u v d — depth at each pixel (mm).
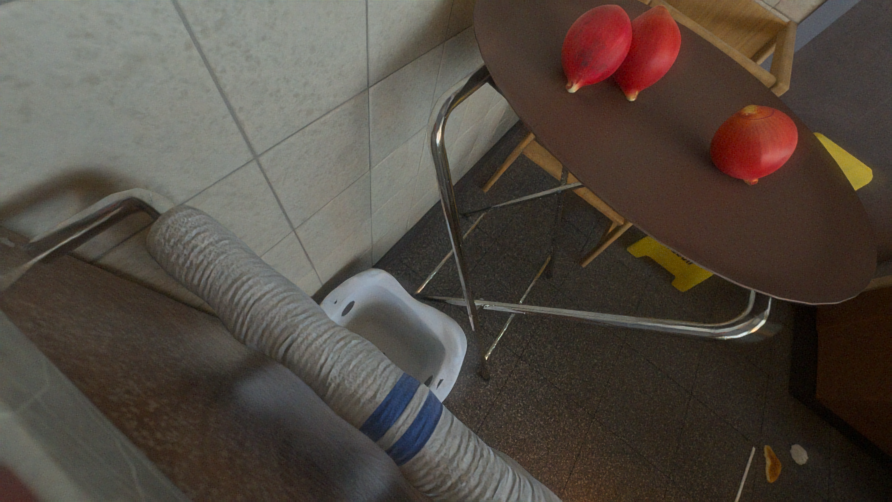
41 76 145
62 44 144
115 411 102
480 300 616
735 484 999
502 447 886
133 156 202
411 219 922
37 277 136
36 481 57
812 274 316
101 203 164
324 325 165
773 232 334
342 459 249
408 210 831
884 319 1070
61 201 185
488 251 1141
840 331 1164
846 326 1158
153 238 162
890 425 983
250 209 328
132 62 171
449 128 675
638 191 308
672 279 1294
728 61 454
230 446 138
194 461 110
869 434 1057
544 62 363
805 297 282
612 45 306
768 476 1028
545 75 352
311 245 499
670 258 1220
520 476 168
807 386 1154
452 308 1020
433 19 373
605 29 301
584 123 333
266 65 238
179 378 158
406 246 1072
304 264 523
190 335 232
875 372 997
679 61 448
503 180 1298
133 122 190
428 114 540
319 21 250
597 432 965
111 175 198
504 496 147
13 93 141
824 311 1251
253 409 199
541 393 975
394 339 924
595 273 1213
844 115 909
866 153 934
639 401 1039
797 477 1060
